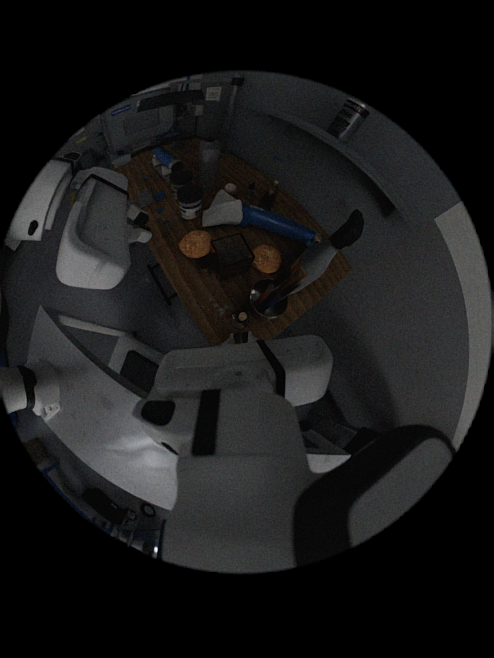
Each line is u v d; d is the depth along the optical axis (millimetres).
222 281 416
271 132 328
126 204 135
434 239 179
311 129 174
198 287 402
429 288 268
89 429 248
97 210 96
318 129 163
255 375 143
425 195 123
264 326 417
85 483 605
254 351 183
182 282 396
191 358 184
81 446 222
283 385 135
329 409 1356
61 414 225
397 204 171
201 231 408
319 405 1344
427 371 353
